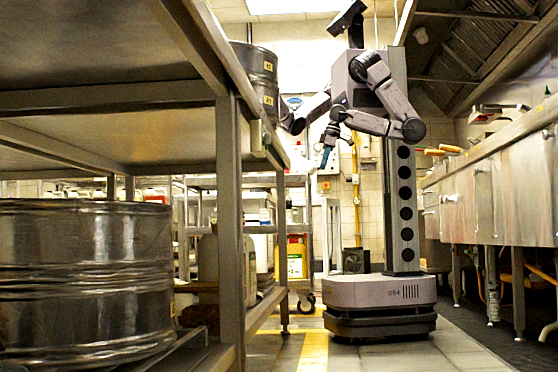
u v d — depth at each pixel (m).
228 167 1.398
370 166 8.145
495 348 2.362
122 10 0.984
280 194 2.993
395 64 2.860
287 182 3.854
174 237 8.147
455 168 3.193
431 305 2.634
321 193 8.156
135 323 0.931
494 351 2.304
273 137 2.142
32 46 1.140
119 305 0.908
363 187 8.130
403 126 2.594
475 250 3.083
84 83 1.430
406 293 2.599
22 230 0.833
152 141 2.306
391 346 2.516
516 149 2.195
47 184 8.395
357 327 2.568
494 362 2.092
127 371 1.062
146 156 2.707
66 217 0.864
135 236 0.948
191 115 1.850
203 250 1.823
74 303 0.858
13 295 0.818
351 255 6.516
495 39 5.255
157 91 1.432
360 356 2.331
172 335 1.047
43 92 1.450
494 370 1.968
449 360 2.174
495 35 5.212
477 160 2.773
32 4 0.935
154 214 0.993
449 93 7.360
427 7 4.834
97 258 0.888
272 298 2.363
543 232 1.926
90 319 0.870
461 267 4.394
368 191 8.121
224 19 8.228
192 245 7.815
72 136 2.138
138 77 1.399
